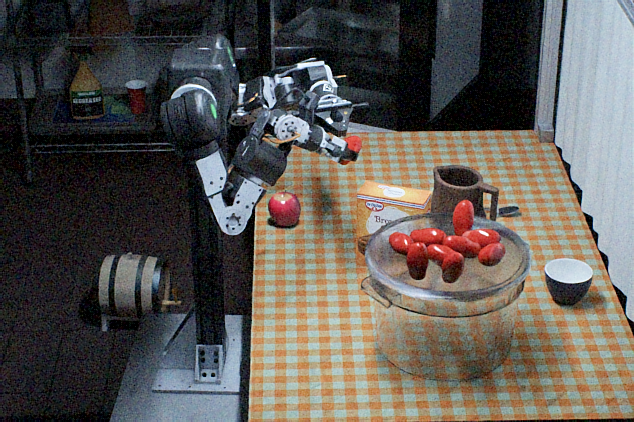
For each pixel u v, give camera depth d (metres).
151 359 3.247
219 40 2.982
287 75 3.184
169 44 4.811
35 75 5.343
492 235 2.674
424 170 3.463
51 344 4.153
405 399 2.613
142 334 3.341
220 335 3.144
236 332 3.348
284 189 3.371
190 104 2.704
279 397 2.618
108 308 4.151
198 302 3.105
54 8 4.795
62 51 5.302
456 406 2.594
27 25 4.835
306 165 3.487
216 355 3.154
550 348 2.765
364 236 3.010
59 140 5.405
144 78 5.370
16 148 5.341
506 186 3.386
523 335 2.806
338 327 2.830
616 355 2.744
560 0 3.464
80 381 3.986
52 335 4.196
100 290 4.127
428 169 3.468
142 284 4.111
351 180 3.414
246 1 4.814
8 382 3.983
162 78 5.040
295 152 3.553
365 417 2.563
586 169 3.228
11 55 5.300
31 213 4.878
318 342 2.782
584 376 2.681
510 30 5.348
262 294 2.943
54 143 5.381
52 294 4.403
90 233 4.752
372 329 2.824
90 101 5.053
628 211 2.880
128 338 4.180
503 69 5.423
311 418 2.561
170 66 2.818
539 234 3.174
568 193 3.354
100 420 3.807
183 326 3.202
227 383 3.145
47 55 5.307
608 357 2.738
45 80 5.355
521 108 5.505
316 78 3.081
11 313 4.305
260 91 3.149
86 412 3.856
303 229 3.194
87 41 5.288
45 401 3.902
